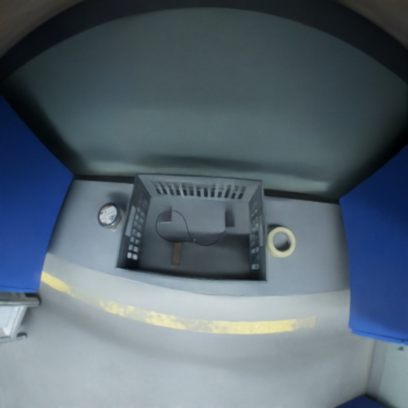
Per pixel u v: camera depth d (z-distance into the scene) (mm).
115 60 280
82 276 677
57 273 669
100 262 533
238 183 505
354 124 346
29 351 406
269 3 118
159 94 383
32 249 388
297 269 524
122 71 312
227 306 644
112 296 648
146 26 211
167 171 737
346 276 495
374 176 365
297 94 328
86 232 581
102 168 752
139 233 540
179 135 526
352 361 427
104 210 544
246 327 599
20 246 335
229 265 528
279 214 618
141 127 499
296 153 526
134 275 519
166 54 278
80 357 478
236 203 625
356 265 406
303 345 533
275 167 620
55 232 574
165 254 543
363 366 387
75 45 215
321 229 587
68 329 541
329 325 561
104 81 332
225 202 626
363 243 394
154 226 585
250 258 527
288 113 388
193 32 229
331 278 499
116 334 567
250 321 611
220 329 598
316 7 99
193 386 466
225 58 281
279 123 427
